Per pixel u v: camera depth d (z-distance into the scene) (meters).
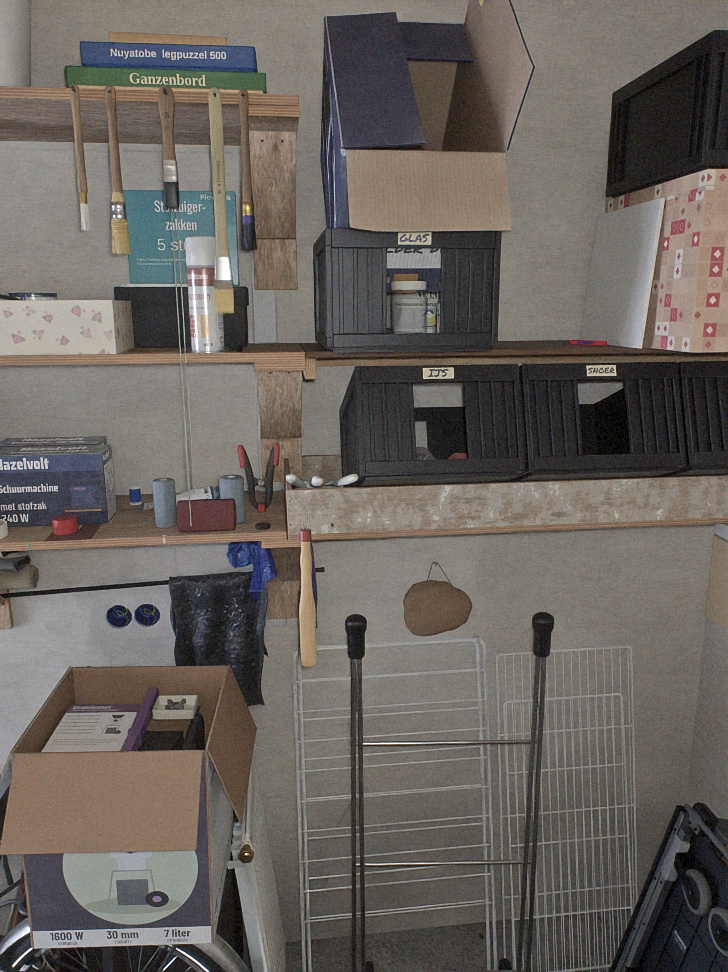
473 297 1.436
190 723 1.562
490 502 1.587
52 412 1.805
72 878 1.407
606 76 1.779
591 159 1.820
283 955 2.133
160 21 1.639
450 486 1.568
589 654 2.142
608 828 2.119
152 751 1.354
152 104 1.360
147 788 1.327
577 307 1.901
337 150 1.316
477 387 1.501
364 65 1.383
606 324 1.686
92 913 1.428
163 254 1.682
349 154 1.247
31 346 1.419
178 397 1.833
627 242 1.604
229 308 1.395
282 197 1.620
